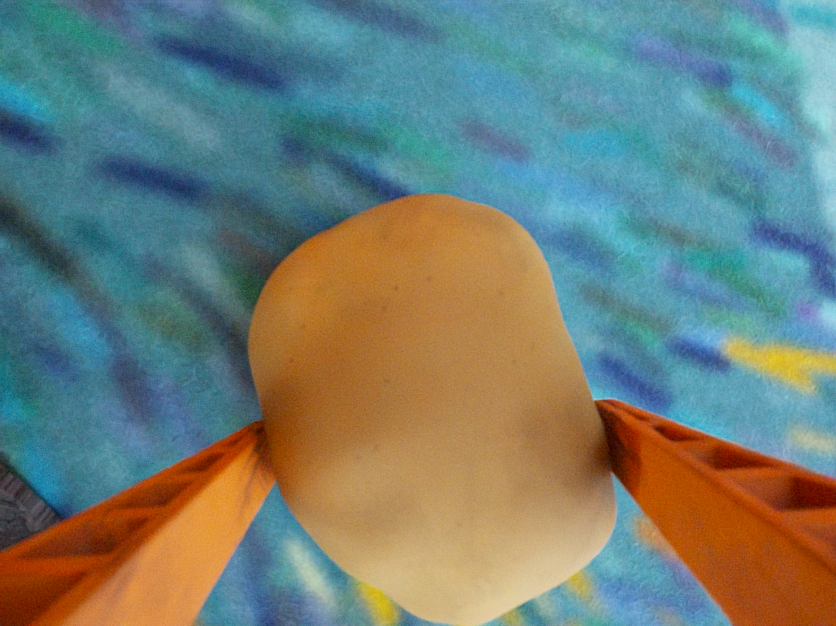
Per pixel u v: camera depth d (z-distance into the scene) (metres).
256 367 0.086
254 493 0.088
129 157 0.107
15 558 0.053
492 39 0.119
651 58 0.127
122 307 0.108
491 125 0.120
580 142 0.124
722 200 0.132
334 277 0.079
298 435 0.077
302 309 0.079
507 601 0.082
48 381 0.107
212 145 0.110
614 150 0.126
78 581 0.050
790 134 0.134
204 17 0.109
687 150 0.129
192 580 0.064
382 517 0.076
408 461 0.073
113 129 0.107
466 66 0.119
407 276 0.074
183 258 0.110
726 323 0.134
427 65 0.117
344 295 0.076
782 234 0.135
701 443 0.075
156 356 0.110
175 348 0.111
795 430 0.139
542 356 0.079
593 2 0.123
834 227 0.138
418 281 0.073
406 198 0.091
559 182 0.124
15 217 0.104
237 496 0.081
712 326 0.133
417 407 0.072
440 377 0.072
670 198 0.129
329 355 0.075
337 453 0.074
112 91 0.106
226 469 0.077
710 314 0.133
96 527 0.062
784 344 0.137
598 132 0.125
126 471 0.110
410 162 0.118
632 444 0.084
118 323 0.108
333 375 0.074
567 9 0.122
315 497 0.078
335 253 0.082
